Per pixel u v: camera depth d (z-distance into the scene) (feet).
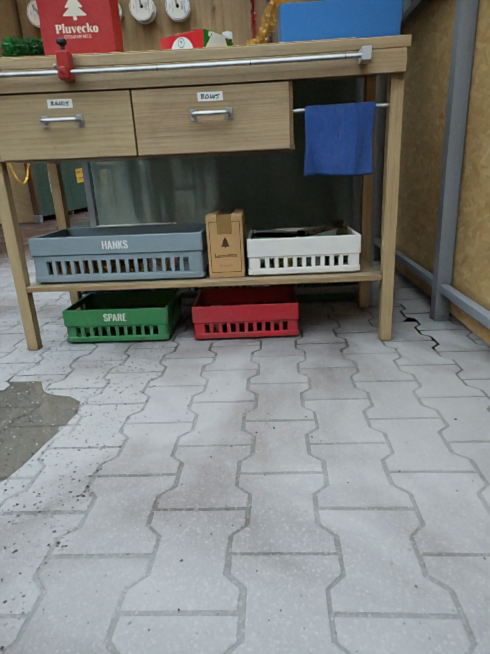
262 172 7.278
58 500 2.870
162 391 4.211
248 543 2.463
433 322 5.655
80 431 3.619
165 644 1.973
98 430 3.620
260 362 4.733
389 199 4.706
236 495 2.827
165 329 5.412
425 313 6.008
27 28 5.641
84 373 4.678
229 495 2.830
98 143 4.605
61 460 3.265
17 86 4.473
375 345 5.037
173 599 2.173
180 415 3.778
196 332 5.390
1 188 4.834
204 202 7.444
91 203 7.374
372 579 2.223
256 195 7.367
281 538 2.486
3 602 2.208
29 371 4.795
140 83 4.418
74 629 2.062
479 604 2.087
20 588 2.280
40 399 4.190
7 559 2.454
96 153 4.634
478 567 2.269
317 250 5.023
